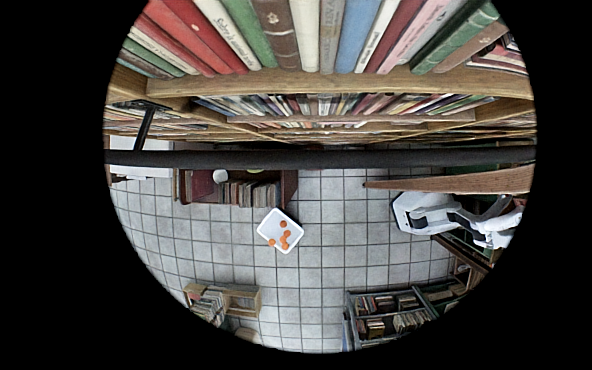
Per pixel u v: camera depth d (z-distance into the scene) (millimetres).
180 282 2176
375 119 557
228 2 143
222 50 200
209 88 267
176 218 2257
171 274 2184
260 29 185
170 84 268
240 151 243
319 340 2112
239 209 2272
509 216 938
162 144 1460
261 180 1447
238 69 250
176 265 2199
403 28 165
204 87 268
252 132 787
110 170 1438
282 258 2221
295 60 237
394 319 1684
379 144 2340
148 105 286
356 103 480
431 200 1910
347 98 392
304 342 2108
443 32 186
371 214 2267
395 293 2080
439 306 1718
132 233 2226
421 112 526
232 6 147
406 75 270
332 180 2302
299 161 235
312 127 845
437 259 2212
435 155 236
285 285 2190
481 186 562
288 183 1516
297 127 847
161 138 1143
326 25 162
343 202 2280
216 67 243
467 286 1763
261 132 852
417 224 1822
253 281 2192
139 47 179
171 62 226
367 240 2240
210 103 417
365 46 200
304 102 411
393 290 2180
